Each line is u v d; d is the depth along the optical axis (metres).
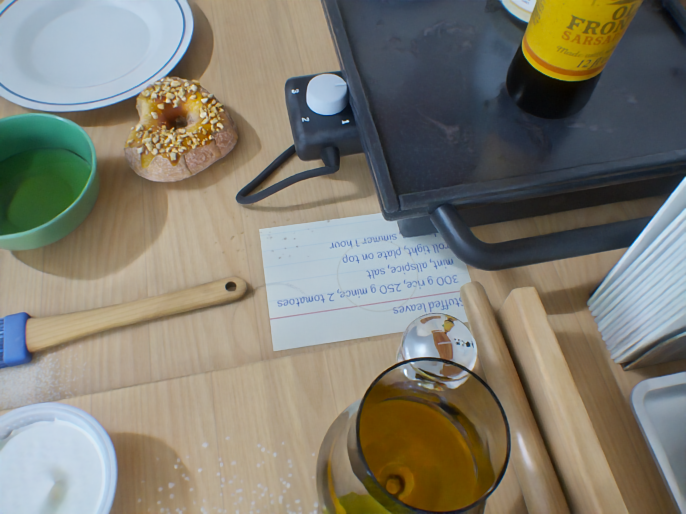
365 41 0.454
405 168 0.392
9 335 0.386
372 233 0.441
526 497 0.320
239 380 0.365
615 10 0.332
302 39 0.548
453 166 0.393
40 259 0.427
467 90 0.429
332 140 0.430
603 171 0.383
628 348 0.371
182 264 0.426
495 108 0.420
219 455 0.342
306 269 0.425
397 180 0.387
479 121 0.414
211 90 0.514
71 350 0.392
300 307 0.409
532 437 0.329
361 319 0.405
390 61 0.443
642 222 0.372
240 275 0.422
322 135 0.426
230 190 0.460
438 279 0.422
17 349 0.381
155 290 0.416
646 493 0.351
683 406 0.375
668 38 0.460
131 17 0.553
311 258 0.429
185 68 0.527
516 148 0.402
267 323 0.404
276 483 0.335
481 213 0.417
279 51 0.540
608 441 0.366
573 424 0.310
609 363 0.392
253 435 0.348
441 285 0.419
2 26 0.528
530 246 0.361
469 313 0.373
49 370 0.385
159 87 0.466
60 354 0.391
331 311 0.408
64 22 0.548
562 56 0.366
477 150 0.400
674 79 0.437
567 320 0.407
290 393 0.361
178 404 0.357
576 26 0.345
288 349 0.394
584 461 0.301
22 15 0.538
